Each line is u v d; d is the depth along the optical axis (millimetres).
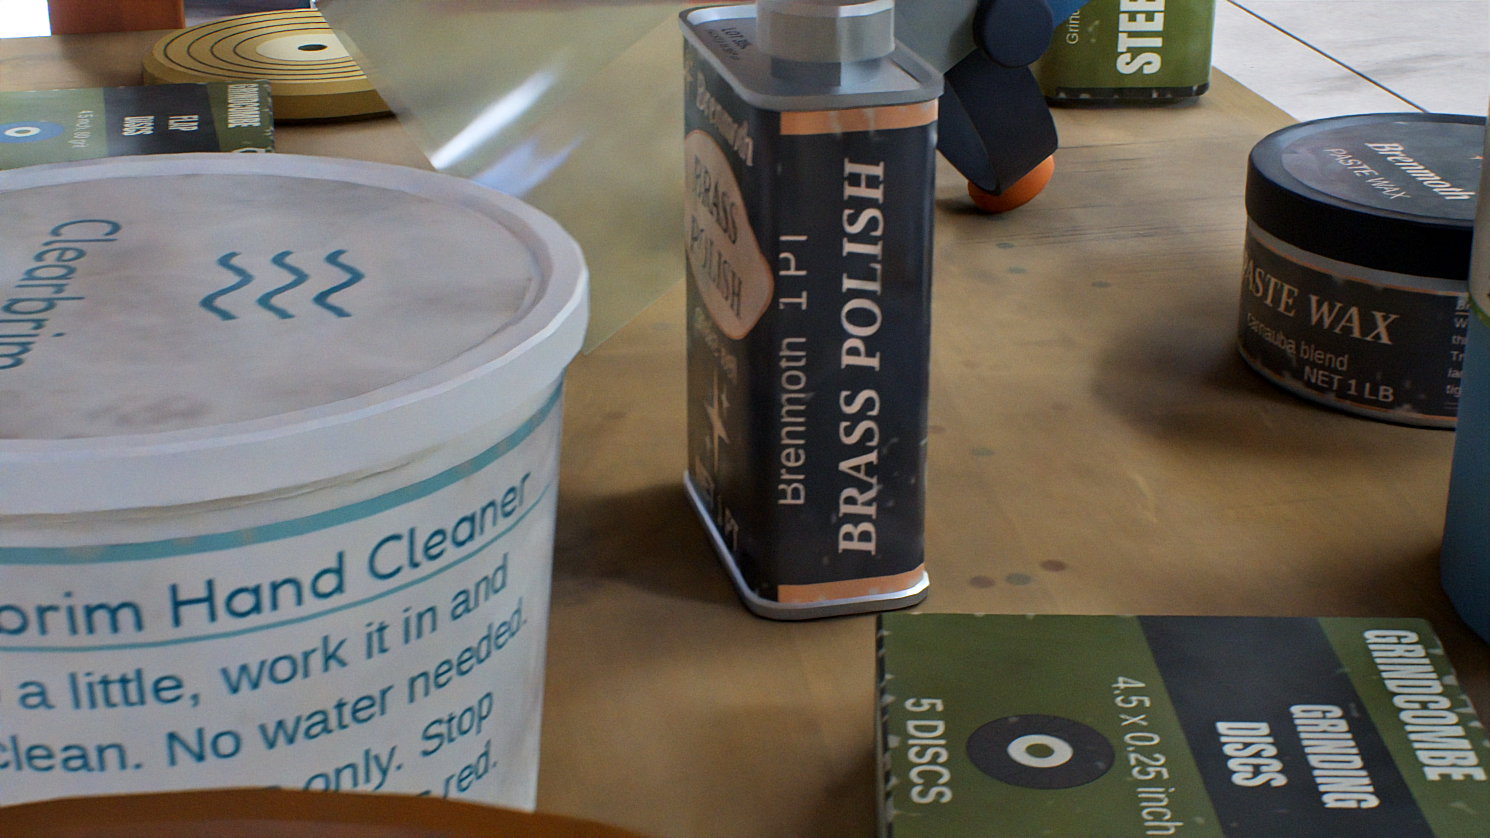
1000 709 501
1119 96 1051
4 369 398
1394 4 2567
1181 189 948
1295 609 617
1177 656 522
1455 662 591
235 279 439
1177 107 1059
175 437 367
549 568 454
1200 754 484
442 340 410
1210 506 675
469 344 408
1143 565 641
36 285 436
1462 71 2308
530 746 458
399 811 197
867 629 607
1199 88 1053
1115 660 520
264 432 369
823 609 611
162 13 1199
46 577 374
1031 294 836
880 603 614
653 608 618
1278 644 527
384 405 379
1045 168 908
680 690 579
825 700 574
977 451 711
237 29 1122
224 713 390
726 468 630
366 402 380
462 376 390
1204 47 1047
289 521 380
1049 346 790
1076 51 1043
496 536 417
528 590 436
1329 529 661
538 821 196
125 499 365
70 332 414
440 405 386
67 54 1149
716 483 644
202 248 455
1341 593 625
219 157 504
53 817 197
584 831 195
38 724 386
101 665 381
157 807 198
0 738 388
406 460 387
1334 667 517
